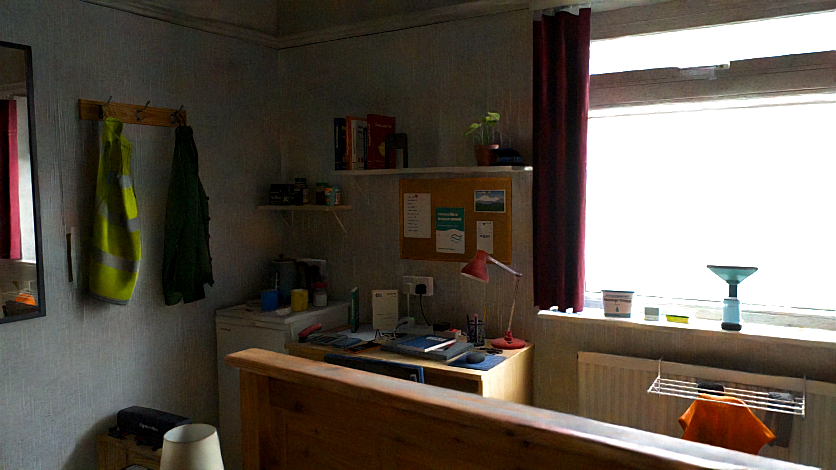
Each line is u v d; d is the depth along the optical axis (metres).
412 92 3.023
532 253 2.765
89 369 2.588
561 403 2.744
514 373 2.594
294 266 3.252
